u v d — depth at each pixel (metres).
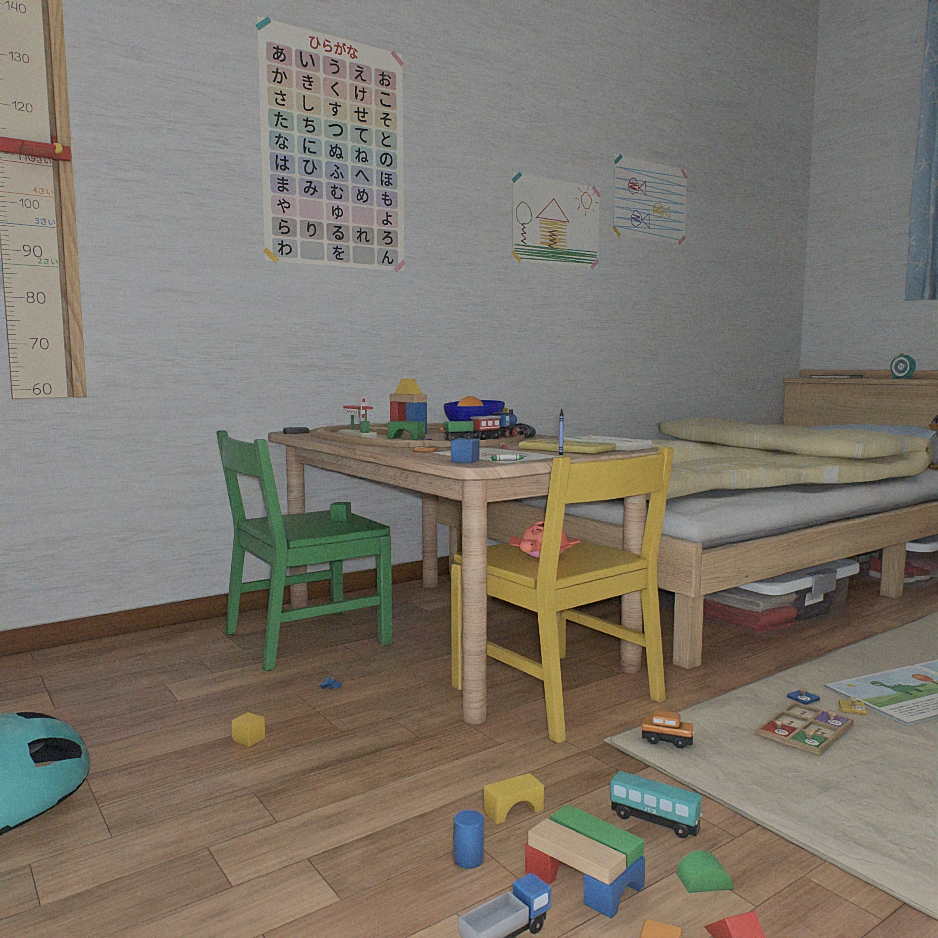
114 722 1.496
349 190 2.225
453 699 1.598
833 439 2.228
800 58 3.369
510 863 1.070
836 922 0.956
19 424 1.813
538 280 2.660
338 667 1.768
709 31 3.021
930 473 2.489
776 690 1.627
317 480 2.264
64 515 1.888
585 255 2.770
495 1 2.444
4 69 1.709
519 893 0.939
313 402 2.231
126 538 1.976
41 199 1.775
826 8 3.383
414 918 0.964
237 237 2.058
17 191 1.746
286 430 2.061
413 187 2.345
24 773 1.134
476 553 1.438
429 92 2.343
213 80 1.982
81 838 1.128
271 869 1.058
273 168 2.094
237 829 1.150
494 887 1.021
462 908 0.982
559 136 2.648
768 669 1.754
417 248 2.375
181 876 1.044
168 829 1.150
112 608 1.974
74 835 1.135
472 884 1.027
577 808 1.093
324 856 1.086
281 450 2.190
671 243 3.022
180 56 1.931
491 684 1.673
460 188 2.441
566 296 2.741
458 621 1.615
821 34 3.409
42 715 1.262
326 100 2.159
